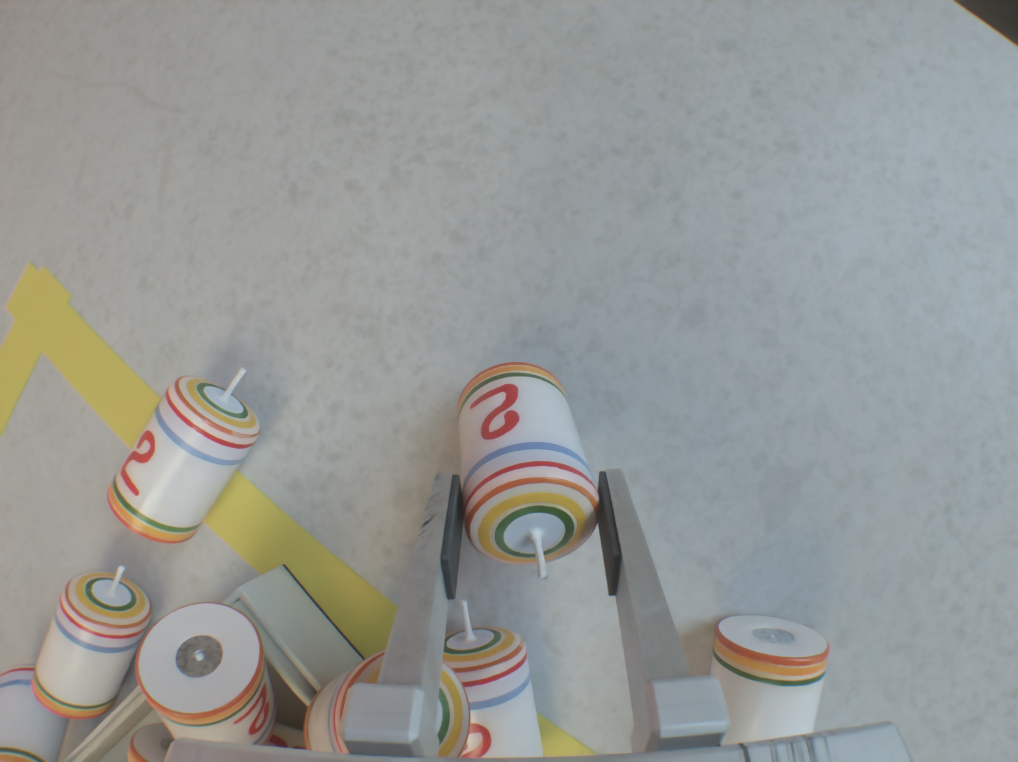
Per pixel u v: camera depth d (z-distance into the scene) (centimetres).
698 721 9.2
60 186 24.7
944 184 19.7
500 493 14.4
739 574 20.0
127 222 24.0
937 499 19.2
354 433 22.0
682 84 21.2
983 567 18.7
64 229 24.5
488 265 21.7
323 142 22.9
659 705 9.6
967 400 19.2
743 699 16.3
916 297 19.7
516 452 15.1
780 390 20.2
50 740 19.3
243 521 22.4
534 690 20.6
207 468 19.4
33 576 23.7
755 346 20.4
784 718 15.7
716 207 20.8
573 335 21.2
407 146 22.4
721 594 20.0
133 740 18.7
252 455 22.5
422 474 21.6
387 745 9.3
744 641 17.1
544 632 20.7
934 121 19.9
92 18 25.3
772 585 19.8
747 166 20.7
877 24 20.4
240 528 22.4
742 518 20.1
